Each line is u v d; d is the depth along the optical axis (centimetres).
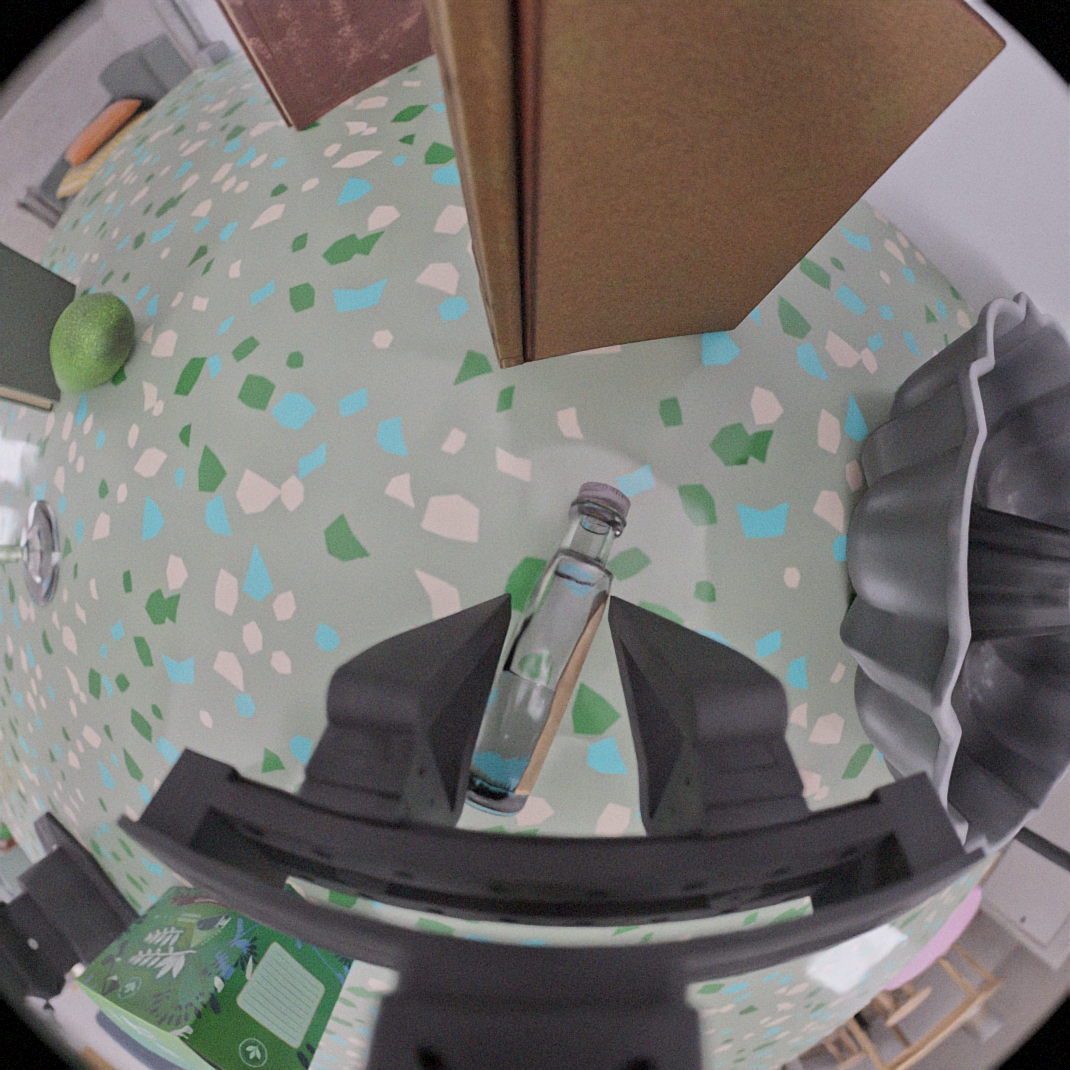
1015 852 93.9
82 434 16.7
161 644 16.7
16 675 16.5
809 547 17.0
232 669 16.8
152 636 16.7
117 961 7.0
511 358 16.0
